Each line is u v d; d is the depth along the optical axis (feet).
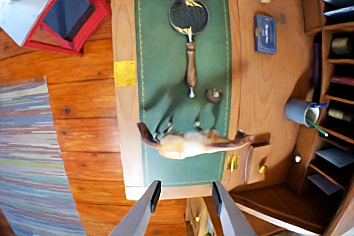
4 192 4.906
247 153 1.434
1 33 3.529
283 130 1.366
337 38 0.809
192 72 1.209
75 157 4.307
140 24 1.209
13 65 3.754
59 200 4.731
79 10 2.674
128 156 1.477
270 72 1.245
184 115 1.367
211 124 1.377
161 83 1.313
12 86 3.887
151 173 1.509
